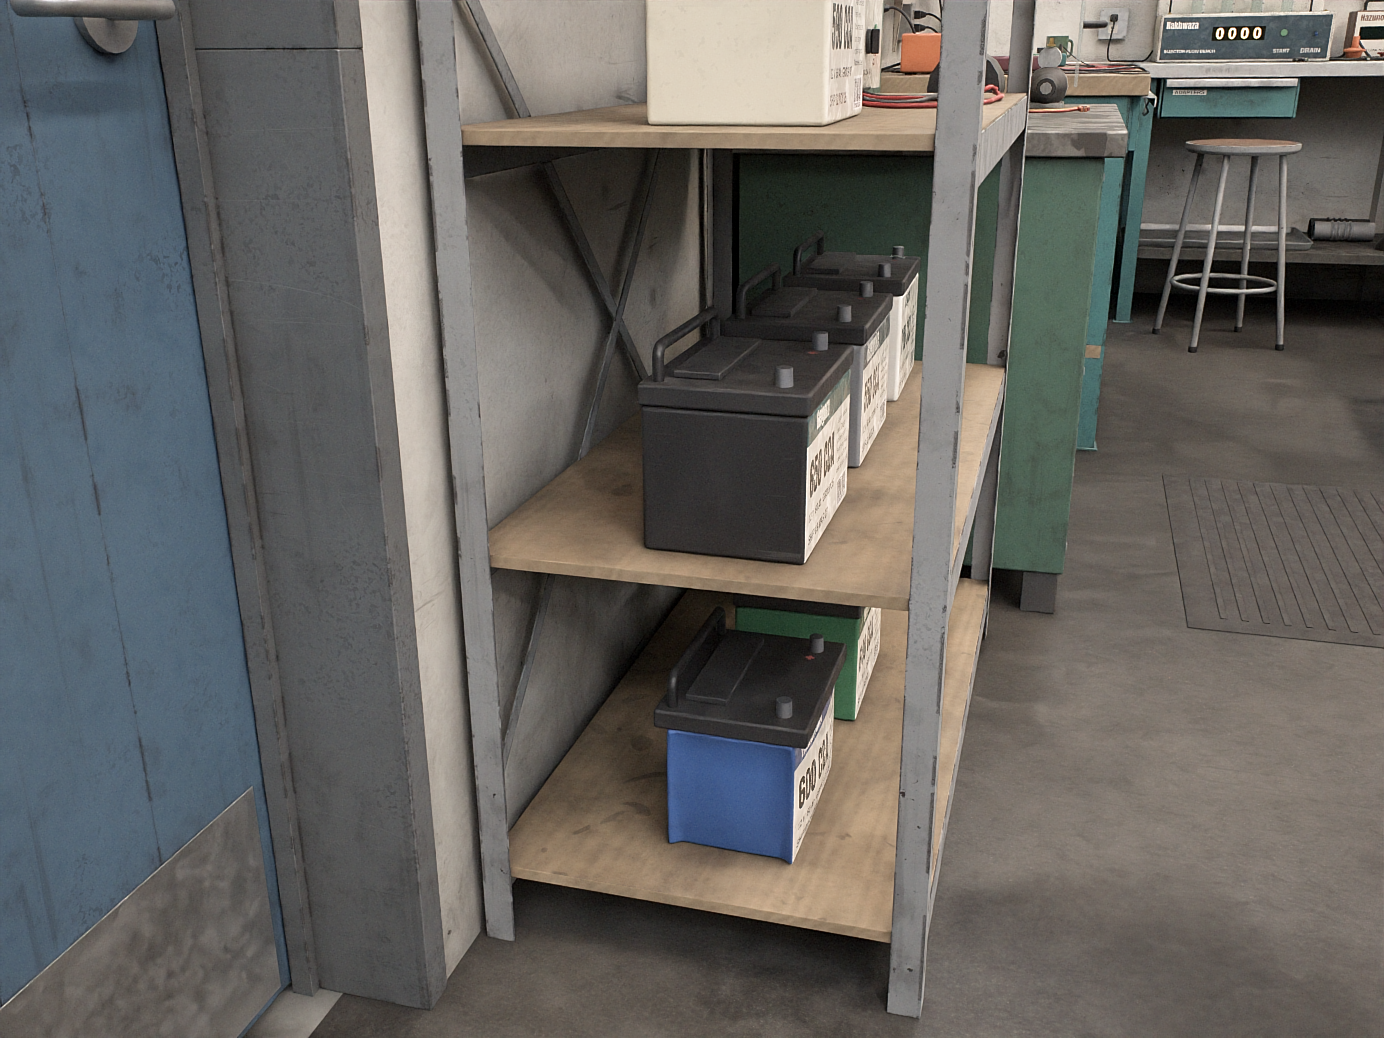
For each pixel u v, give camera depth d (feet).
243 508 3.986
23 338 3.185
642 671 6.287
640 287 6.125
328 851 4.430
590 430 5.458
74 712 3.470
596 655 5.986
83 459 3.417
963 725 5.861
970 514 4.894
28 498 3.246
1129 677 6.900
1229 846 5.445
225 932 4.220
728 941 4.889
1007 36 16.973
